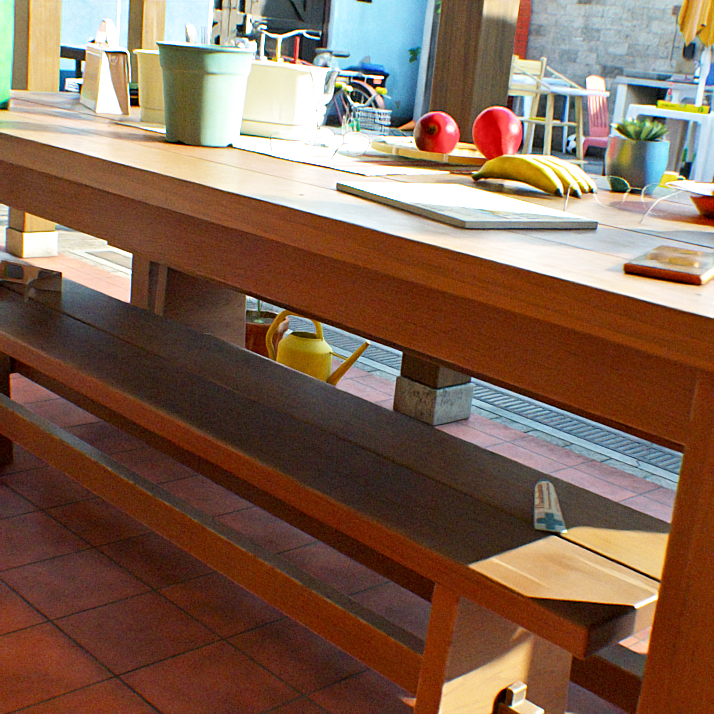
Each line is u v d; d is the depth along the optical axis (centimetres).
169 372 171.2
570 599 111.6
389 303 130.2
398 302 129.2
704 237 140.9
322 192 147.1
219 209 141.5
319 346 313.6
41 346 178.0
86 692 167.8
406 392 306.2
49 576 201.1
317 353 312.5
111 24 236.9
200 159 170.1
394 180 168.5
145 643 182.6
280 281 143.9
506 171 168.9
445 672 124.4
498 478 141.6
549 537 125.6
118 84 234.1
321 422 155.7
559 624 108.5
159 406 155.7
